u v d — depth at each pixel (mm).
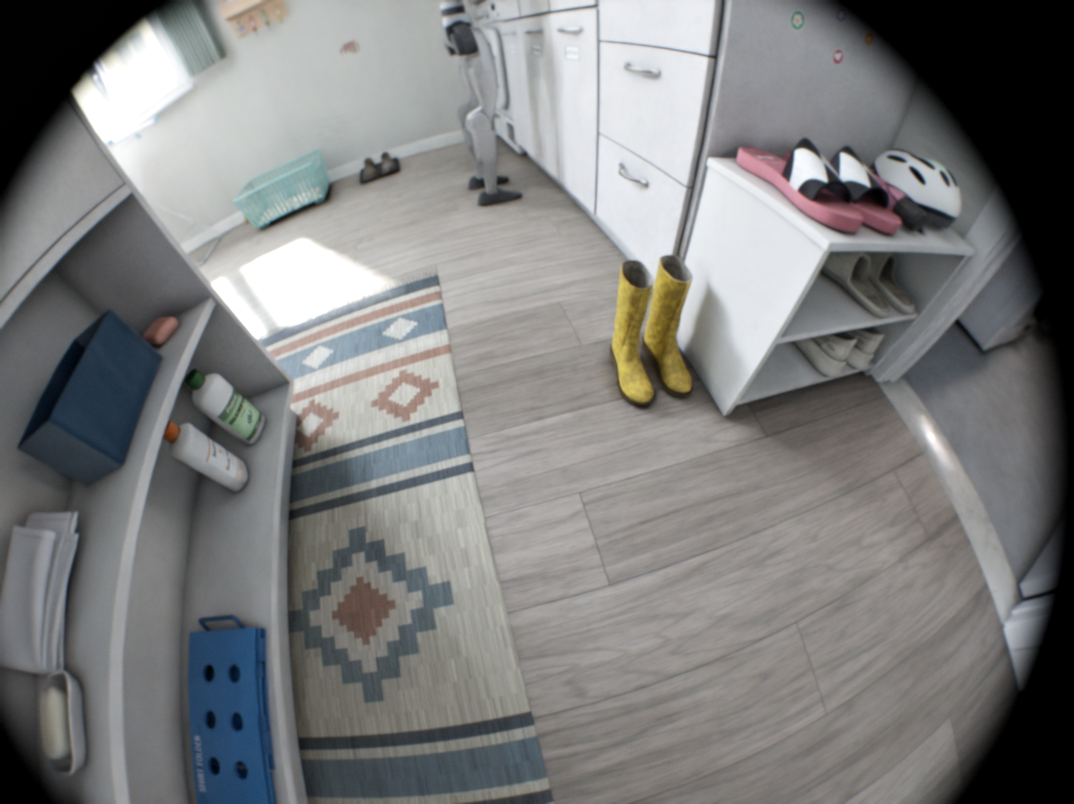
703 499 658
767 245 448
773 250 440
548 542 665
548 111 1006
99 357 345
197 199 1692
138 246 408
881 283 535
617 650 558
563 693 537
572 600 610
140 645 439
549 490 714
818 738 412
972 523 488
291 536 735
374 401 883
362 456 809
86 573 298
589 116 771
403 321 1020
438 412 836
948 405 643
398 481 764
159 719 412
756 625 533
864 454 636
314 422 882
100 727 204
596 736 495
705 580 587
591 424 772
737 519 628
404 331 996
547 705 531
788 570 564
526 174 1489
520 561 656
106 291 438
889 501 575
